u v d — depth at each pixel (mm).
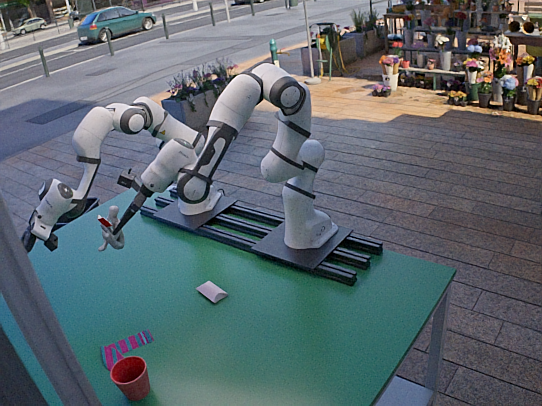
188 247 1983
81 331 1573
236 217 2158
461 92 5792
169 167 1429
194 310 1614
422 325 1402
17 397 620
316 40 7369
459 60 6180
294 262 1713
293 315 1530
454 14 7970
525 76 5348
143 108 1787
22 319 375
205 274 1796
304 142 1681
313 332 1447
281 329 1479
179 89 5842
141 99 1800
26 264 369
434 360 1809
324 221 1811
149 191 1471
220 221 2090
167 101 5862
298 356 1366
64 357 417
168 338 1501
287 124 1525
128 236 2131
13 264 366
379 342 1368
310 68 8047
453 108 5704
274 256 1765
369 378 1252
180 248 1984
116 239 1505
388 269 1674
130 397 1265
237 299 1640
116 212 1501
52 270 1950
